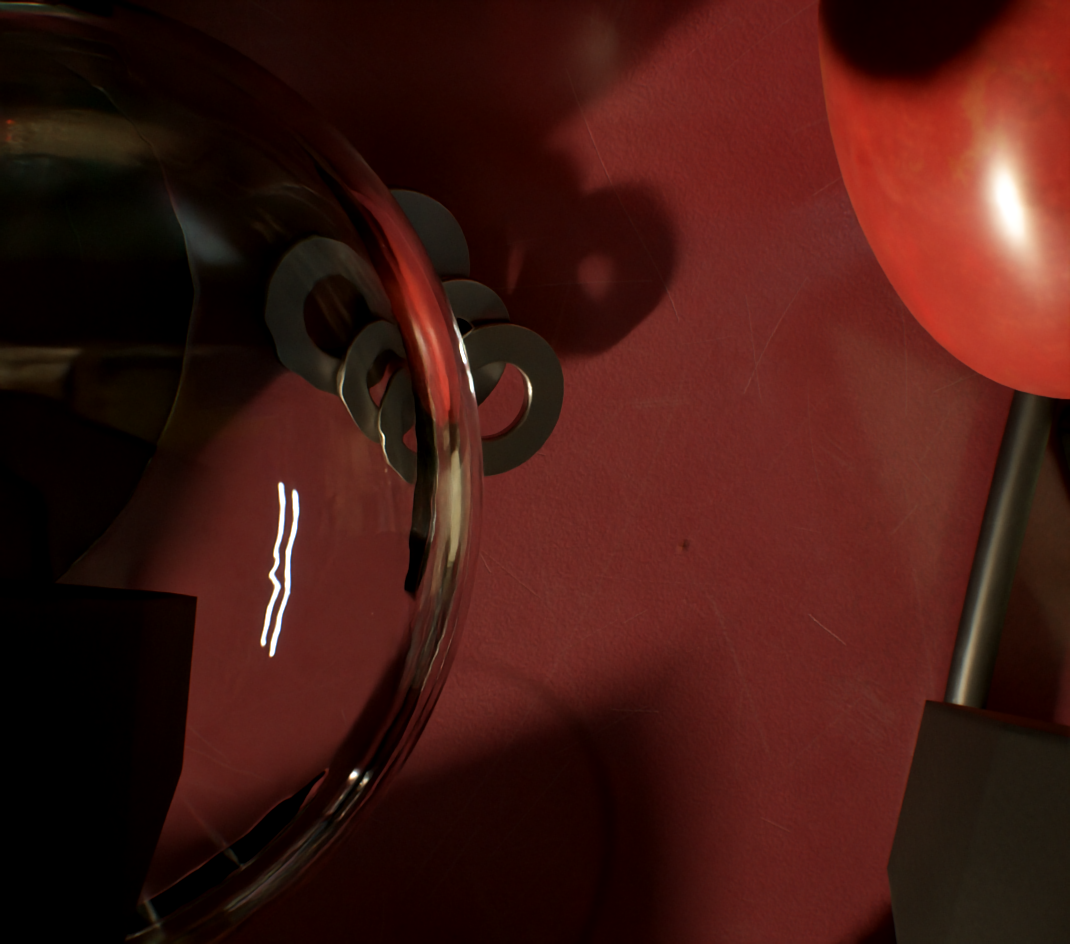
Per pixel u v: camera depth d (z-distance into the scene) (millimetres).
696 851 254
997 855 86
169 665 96
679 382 227
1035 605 269
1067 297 179
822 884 267
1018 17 170
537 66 205
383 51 196
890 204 188
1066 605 273
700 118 217
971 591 258
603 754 241
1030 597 268
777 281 229
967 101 174
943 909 92
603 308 219
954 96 175
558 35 205
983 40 172
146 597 91
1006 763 86
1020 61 170
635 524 231
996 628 258
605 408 224
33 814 77
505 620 227
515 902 242
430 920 236
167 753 99
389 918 233
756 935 265
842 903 271
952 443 251
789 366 234
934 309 192
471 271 209
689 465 232
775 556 243
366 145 199
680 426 229
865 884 272
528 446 214
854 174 193
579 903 247
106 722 84
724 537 238
